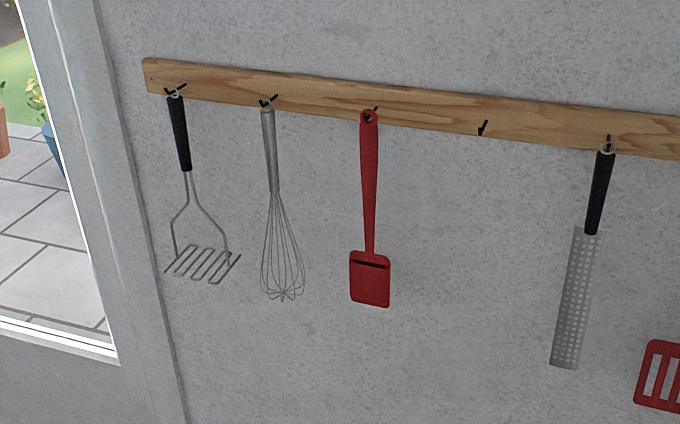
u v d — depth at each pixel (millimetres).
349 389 1033
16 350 1458
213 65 807
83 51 850
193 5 782
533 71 688
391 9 705
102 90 876
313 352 1018
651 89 658
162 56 834
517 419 945
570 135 692
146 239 1002
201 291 1033
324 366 1026
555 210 760
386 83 750
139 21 819
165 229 990
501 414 951
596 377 861
